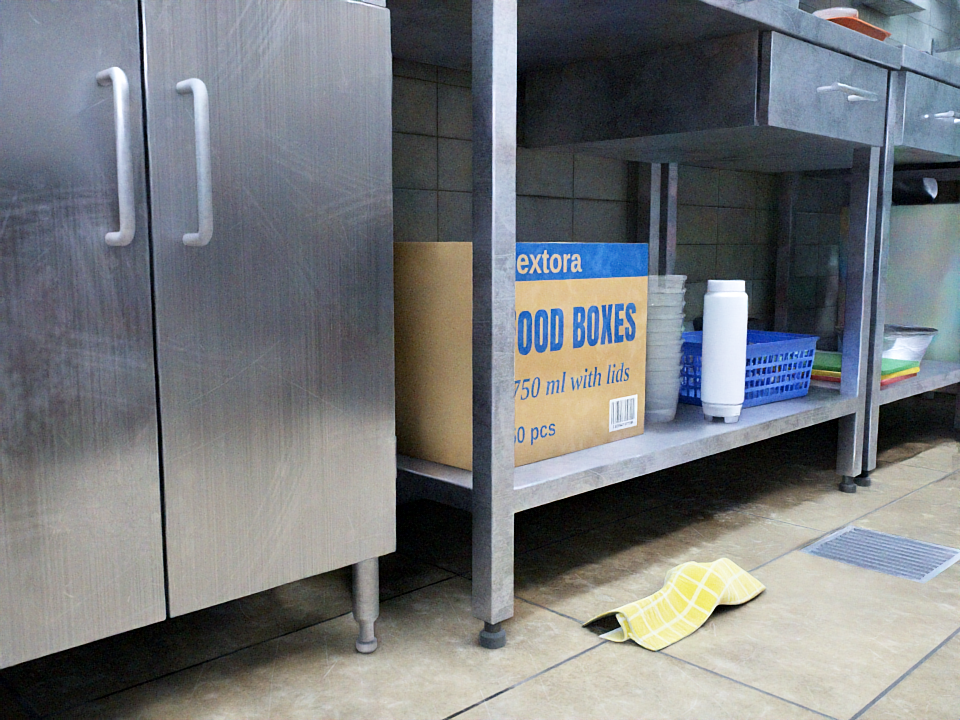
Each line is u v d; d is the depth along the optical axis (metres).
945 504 1.745
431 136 1.702
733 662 1.080
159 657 1.090
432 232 1.726
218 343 0.893
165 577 0.884
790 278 2.605
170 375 0.861
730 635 1.155
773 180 2.615
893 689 1.016
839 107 1.576
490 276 1.048
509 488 1.098
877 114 1.687
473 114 1.045
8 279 0.754
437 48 1.544
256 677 1.040
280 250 0.932
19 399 0.768
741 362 1.502
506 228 1.052
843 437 1.818
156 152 0.831
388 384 1.049
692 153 1.861
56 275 0.780
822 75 1.521
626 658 1.090
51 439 0.790
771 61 1.401
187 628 1.172
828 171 2.539
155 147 0.830
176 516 0.879
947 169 2.347
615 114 1.616
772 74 1.406
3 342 0.755
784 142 1.660
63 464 0.799
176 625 1.181
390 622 1.192
